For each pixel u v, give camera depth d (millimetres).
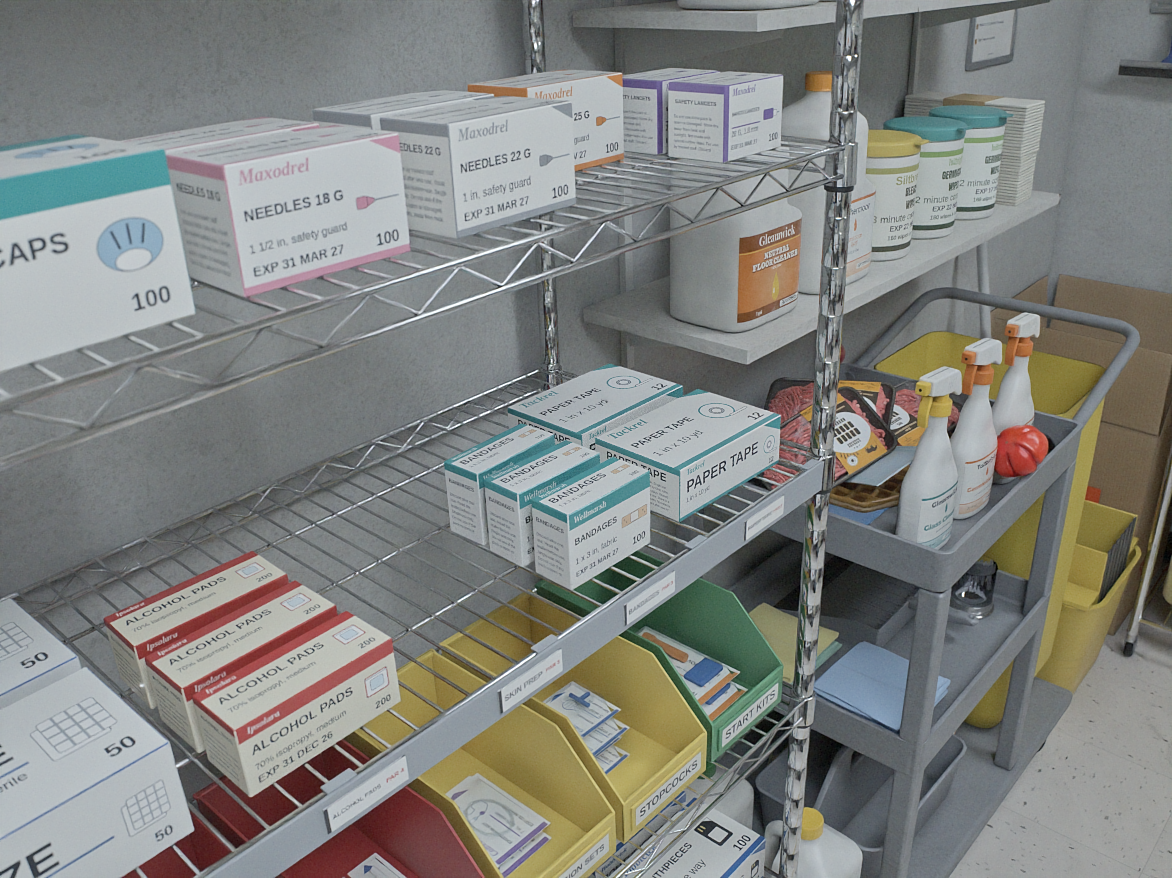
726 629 1258
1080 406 1816
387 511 1258
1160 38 2489
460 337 1271
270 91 995
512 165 706
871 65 1836
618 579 1370
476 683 1106
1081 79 2648
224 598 792
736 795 1665
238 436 1073
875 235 1535
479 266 1263
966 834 1860
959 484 1507
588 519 878
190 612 776
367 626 753
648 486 928
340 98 1055
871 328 2115
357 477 1208
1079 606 2218
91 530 978
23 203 479
